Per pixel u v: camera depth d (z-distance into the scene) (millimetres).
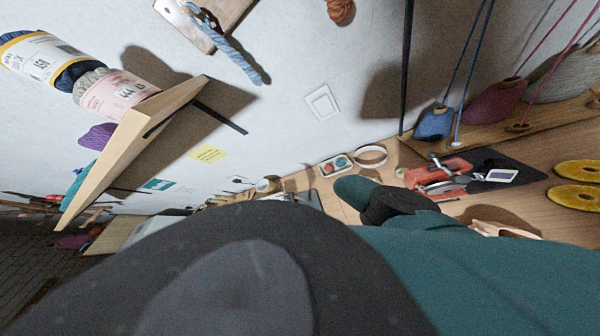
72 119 342
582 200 252
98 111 190
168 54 250
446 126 384
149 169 578
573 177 271
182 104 264
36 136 374
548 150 313
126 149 186
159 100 165
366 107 411
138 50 241
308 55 276
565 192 266
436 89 382
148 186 718
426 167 270
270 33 240
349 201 89
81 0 189
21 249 1341
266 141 500
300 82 322
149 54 247
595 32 297
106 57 244
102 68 175
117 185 672
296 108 386
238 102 350
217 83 304
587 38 306
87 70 175
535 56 329
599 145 280
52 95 289
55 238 969
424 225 53
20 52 144
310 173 685
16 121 330
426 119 387
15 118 324
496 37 284
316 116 421
